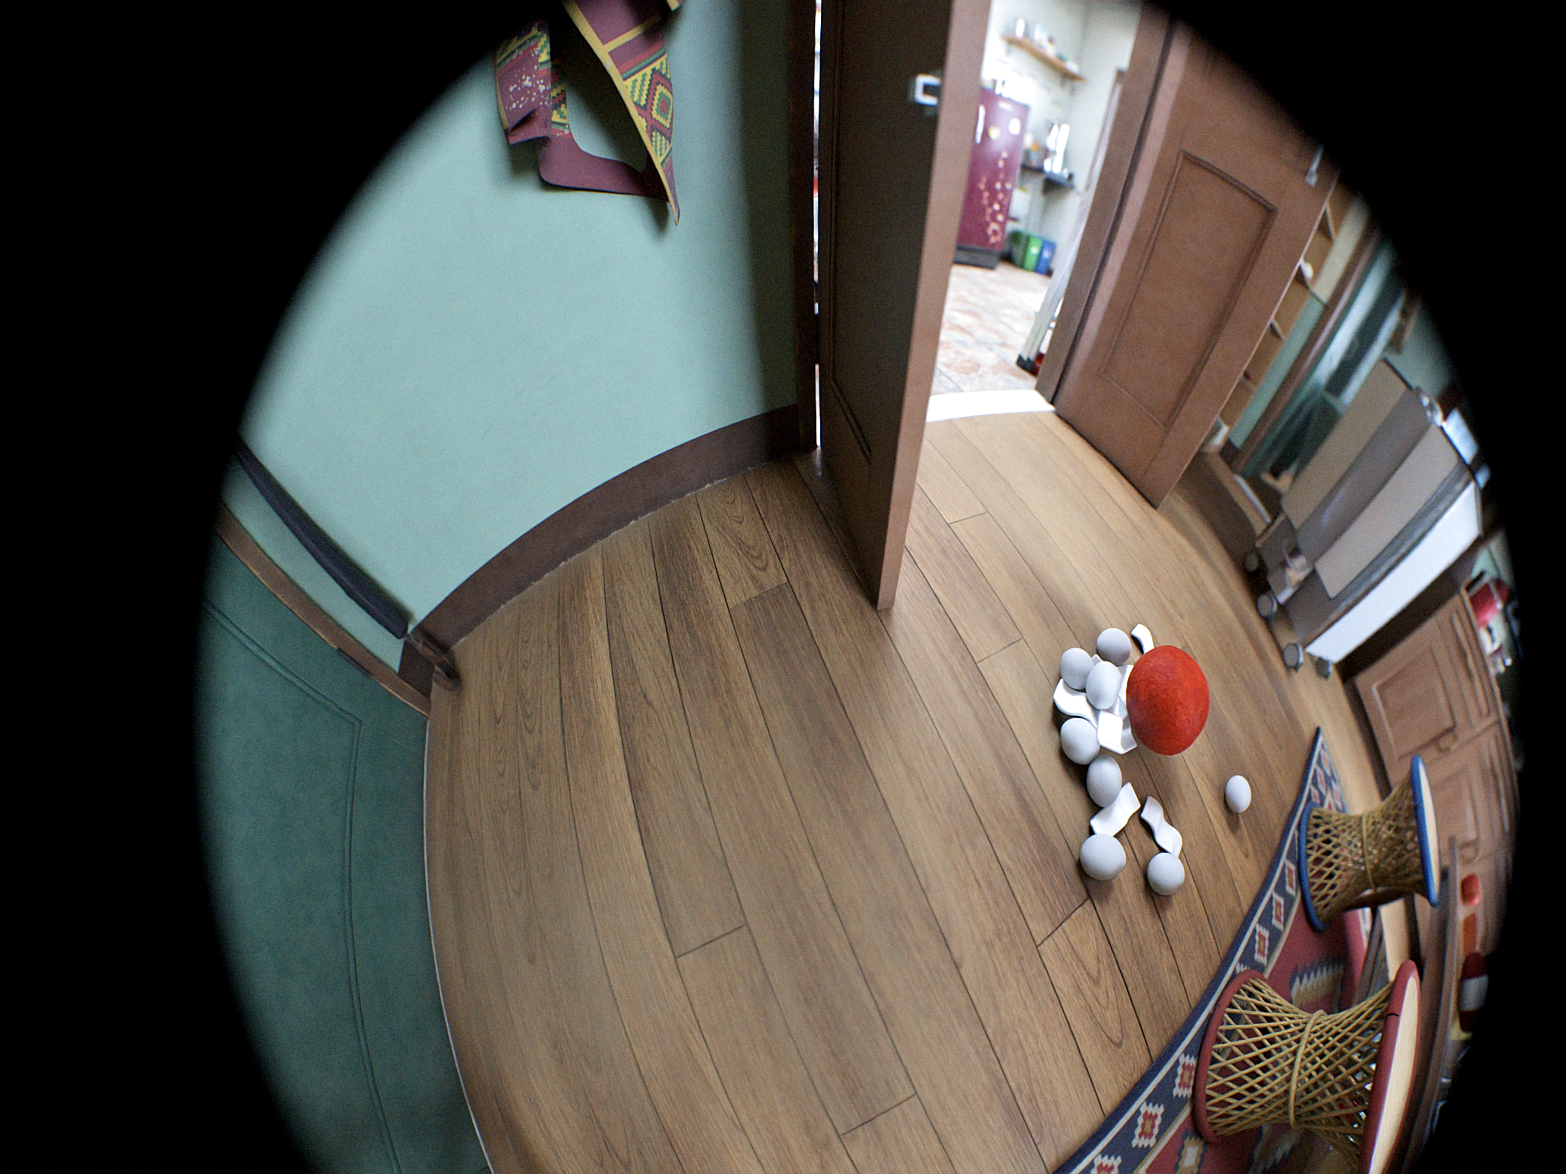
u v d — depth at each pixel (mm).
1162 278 479
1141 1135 353
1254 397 894
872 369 425
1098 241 556
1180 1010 438
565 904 463
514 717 560
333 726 249
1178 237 369
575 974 428
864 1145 382
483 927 422
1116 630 624
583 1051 387
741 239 394
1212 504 1004
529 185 147
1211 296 402
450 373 263
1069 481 877
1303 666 765
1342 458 357
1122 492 901
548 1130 322
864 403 491
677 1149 355
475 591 568
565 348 381
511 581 623
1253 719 658
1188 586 790
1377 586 356
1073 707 581
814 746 578
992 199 1463
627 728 569
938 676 631
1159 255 443
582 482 587
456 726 541
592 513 652
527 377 371
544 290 287
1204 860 534
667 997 437
